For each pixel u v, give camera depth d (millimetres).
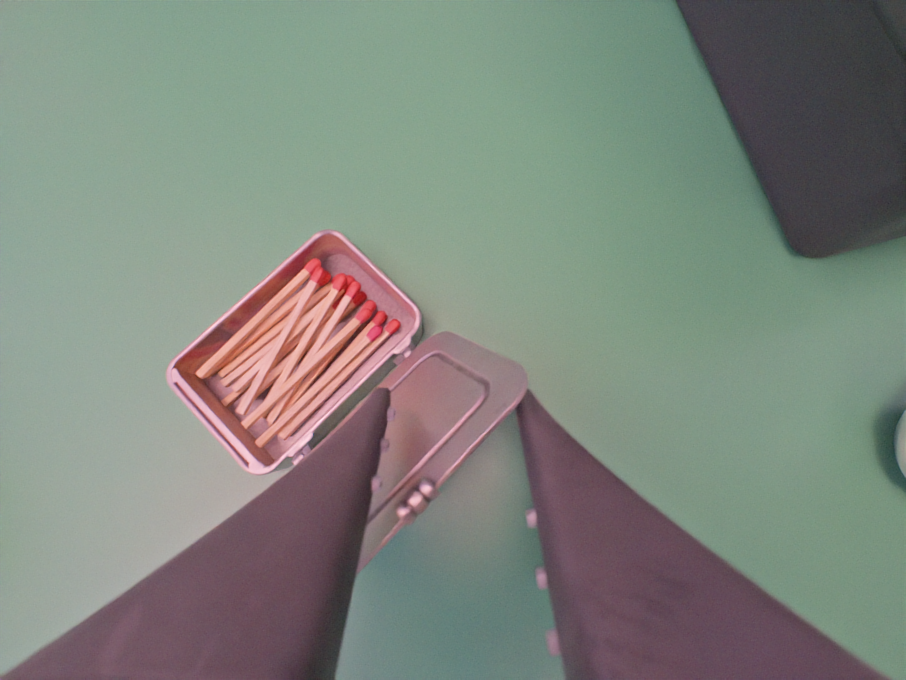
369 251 157
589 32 177
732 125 168
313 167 163
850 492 141
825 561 137
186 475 140
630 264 156
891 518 139
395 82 171
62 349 149
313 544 61
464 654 131
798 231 148
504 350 150
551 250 157
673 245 158
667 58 174
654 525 64
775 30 137
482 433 88
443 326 151
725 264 157
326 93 170
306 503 68
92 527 137
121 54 173
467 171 163
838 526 139
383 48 174
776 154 149
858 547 137
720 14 156
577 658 52
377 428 89
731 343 151
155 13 177
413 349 132
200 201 160
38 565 135
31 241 157
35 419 144
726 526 138
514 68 173
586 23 178
